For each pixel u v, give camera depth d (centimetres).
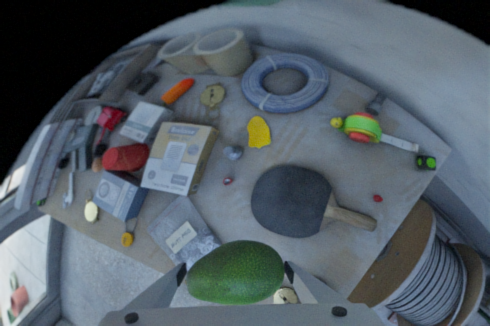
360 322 9.3
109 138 31.8
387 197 47.3
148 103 26.6
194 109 33.5
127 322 7.3
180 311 8.6
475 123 24.9
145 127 30.3
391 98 35.6
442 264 88.3
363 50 19.8
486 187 47.2
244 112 35.8
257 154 41.6
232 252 18.2
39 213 64.7
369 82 32.5
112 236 47.2
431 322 103.6
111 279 131.0
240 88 32.0
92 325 149.1
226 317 8.5
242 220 49.3
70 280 126.1
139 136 31.2
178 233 47.2
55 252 104.6
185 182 38.9
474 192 57.1
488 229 76.9
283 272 20.7
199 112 34.2
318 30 15.9
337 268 56.2
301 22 13.4
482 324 158.3
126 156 31.1
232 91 32.2
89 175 36.1
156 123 31.0
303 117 37.4
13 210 31.9
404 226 94.2
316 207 47.3
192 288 19.7
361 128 34.1
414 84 24.8
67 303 136.1
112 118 25.5
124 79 18.1
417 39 9.8
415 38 9.7
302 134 39.6
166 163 36.0
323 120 37.9
